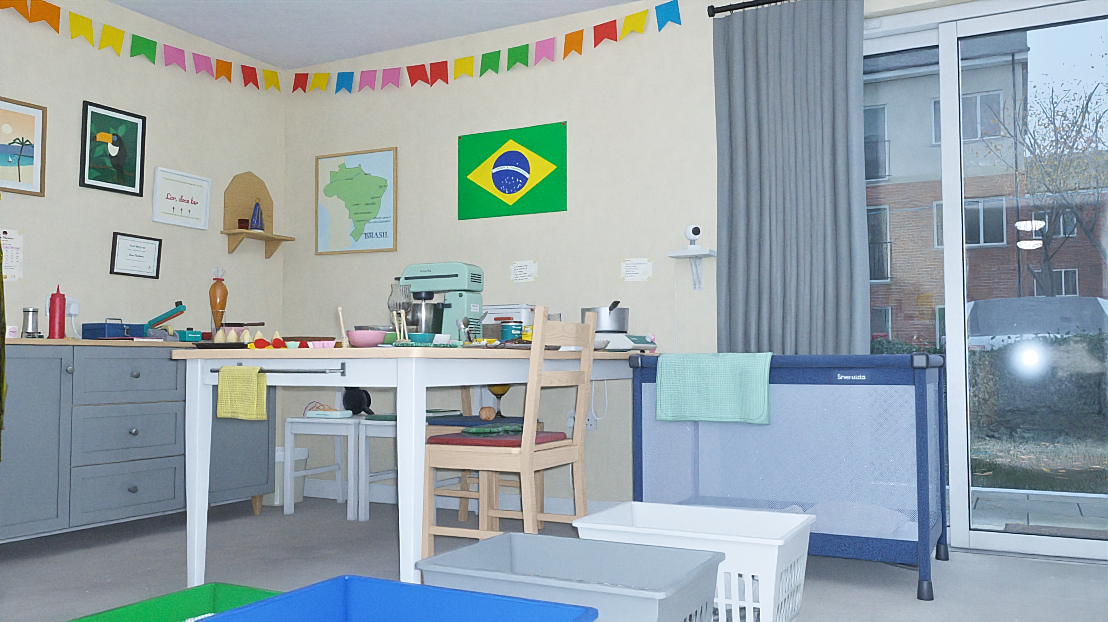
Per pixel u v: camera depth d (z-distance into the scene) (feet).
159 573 10.187
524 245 14.225
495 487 11.859
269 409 14.108
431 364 7.973
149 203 14.035
